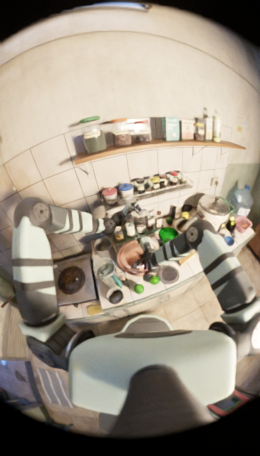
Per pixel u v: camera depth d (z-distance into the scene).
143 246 0.623
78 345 0.130
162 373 0.064
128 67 0.306
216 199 0.762
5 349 0.370
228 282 0.180
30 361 0.554
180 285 0.632
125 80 0.364
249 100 0.404
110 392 0.055
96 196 0.765
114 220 0.476
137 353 0.113
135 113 0.506
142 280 0.695
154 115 0.530
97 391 0.055
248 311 0.113
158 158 0.709
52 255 0.981
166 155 0.707
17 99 0.248
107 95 0.409
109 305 0.603
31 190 0.595
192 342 0.112
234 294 0.158
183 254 0.359
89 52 0.193
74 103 0.394
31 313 0.134
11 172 0.479
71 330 0.188
